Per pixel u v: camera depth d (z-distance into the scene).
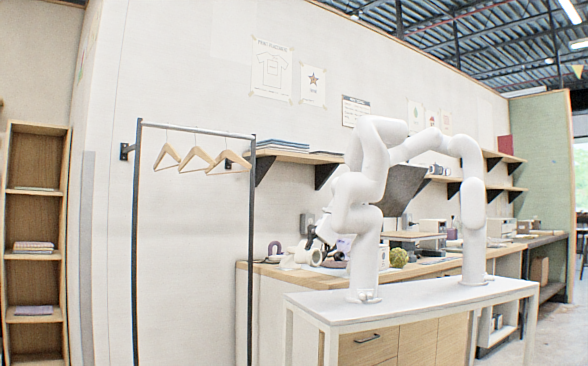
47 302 2.147
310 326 1.479
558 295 3.650
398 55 2.965
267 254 2.098
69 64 2.343
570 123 3.746
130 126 1.695
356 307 1.136
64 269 1.960
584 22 4.884
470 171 1.445
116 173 1.643
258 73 2.141
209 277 1.880
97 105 1.606
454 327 2.028
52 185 2.237
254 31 2.144
